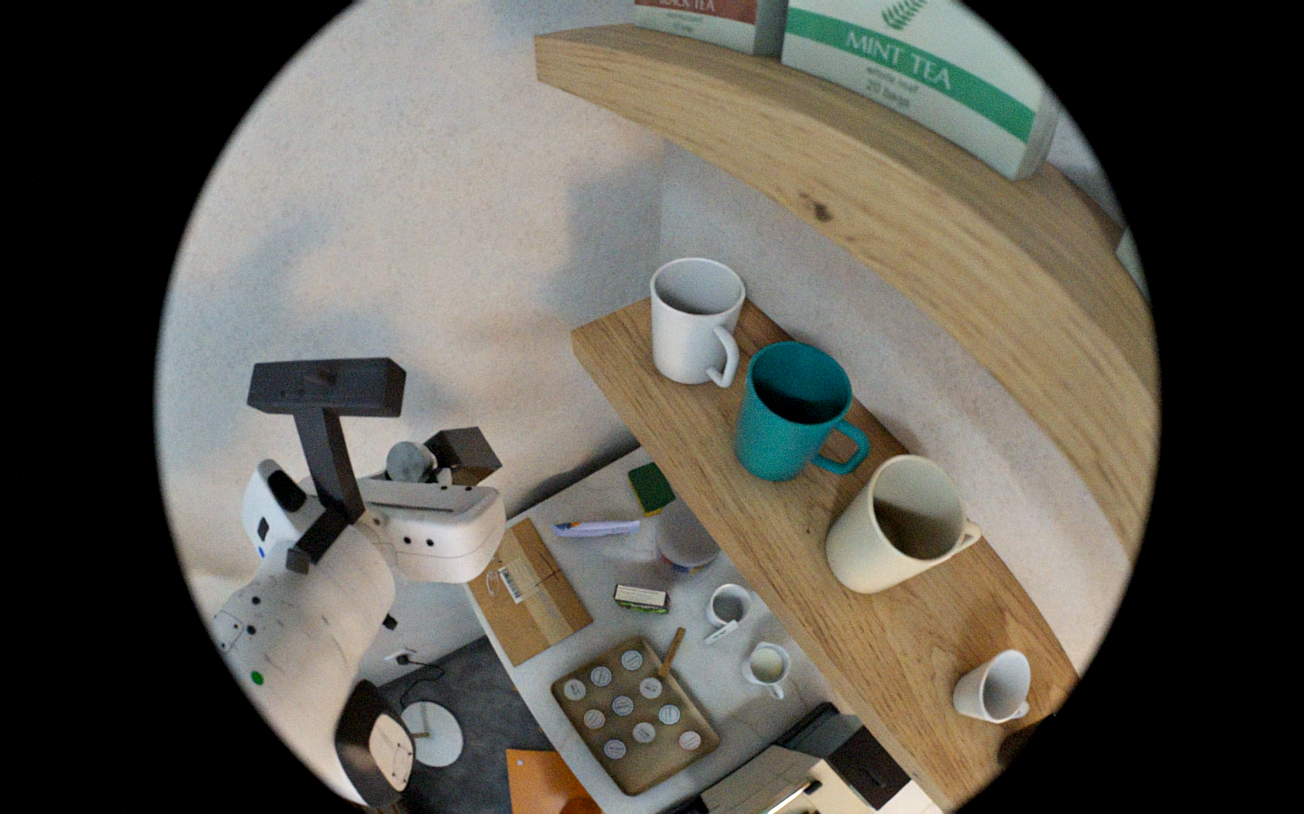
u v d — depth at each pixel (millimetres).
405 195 361
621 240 575
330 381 216
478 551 291
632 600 692
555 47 216
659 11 211
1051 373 88
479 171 393
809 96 136
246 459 410
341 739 144
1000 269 91
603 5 317
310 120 242
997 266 91
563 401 752
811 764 410
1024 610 294
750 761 572
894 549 248
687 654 707
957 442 339
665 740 613
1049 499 263
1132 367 63
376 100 273
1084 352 76
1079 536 238
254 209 257
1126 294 84
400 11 218
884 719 256
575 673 674
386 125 298
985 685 254
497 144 382
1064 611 260
